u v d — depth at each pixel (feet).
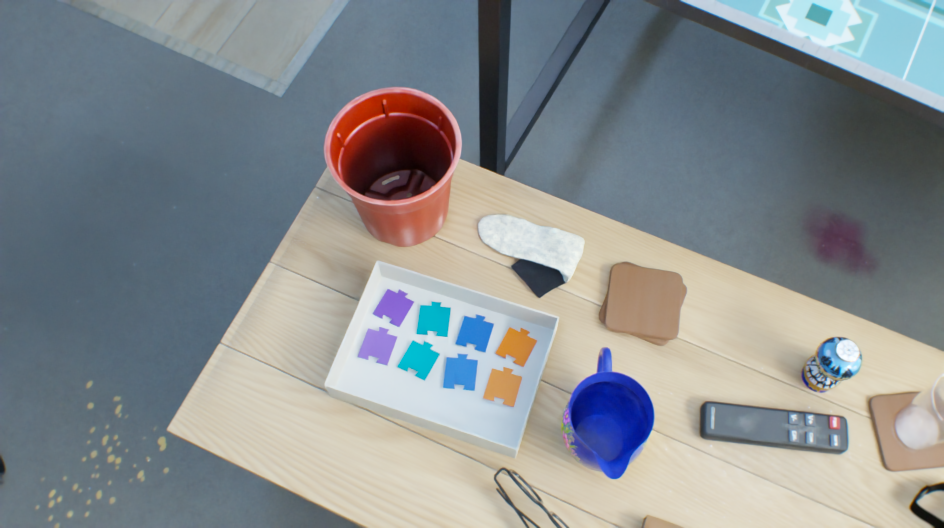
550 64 5.066
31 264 5.351
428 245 3.867
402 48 5.994
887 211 5.480
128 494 4.794
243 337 3.697
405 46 6.001
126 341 5.150
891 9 2.885
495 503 3.418
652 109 5.789
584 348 3.672
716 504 3.415
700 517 3.396
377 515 3.402
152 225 5.455
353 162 3.739
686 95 5.832
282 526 4.724
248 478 4.828
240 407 3.576
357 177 3.823
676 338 3.691
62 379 5.057
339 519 4.738
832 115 5.766
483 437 3.367
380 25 6.073
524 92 5.847
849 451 3.496
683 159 5.635
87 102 5.826
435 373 3.623
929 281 5.288
